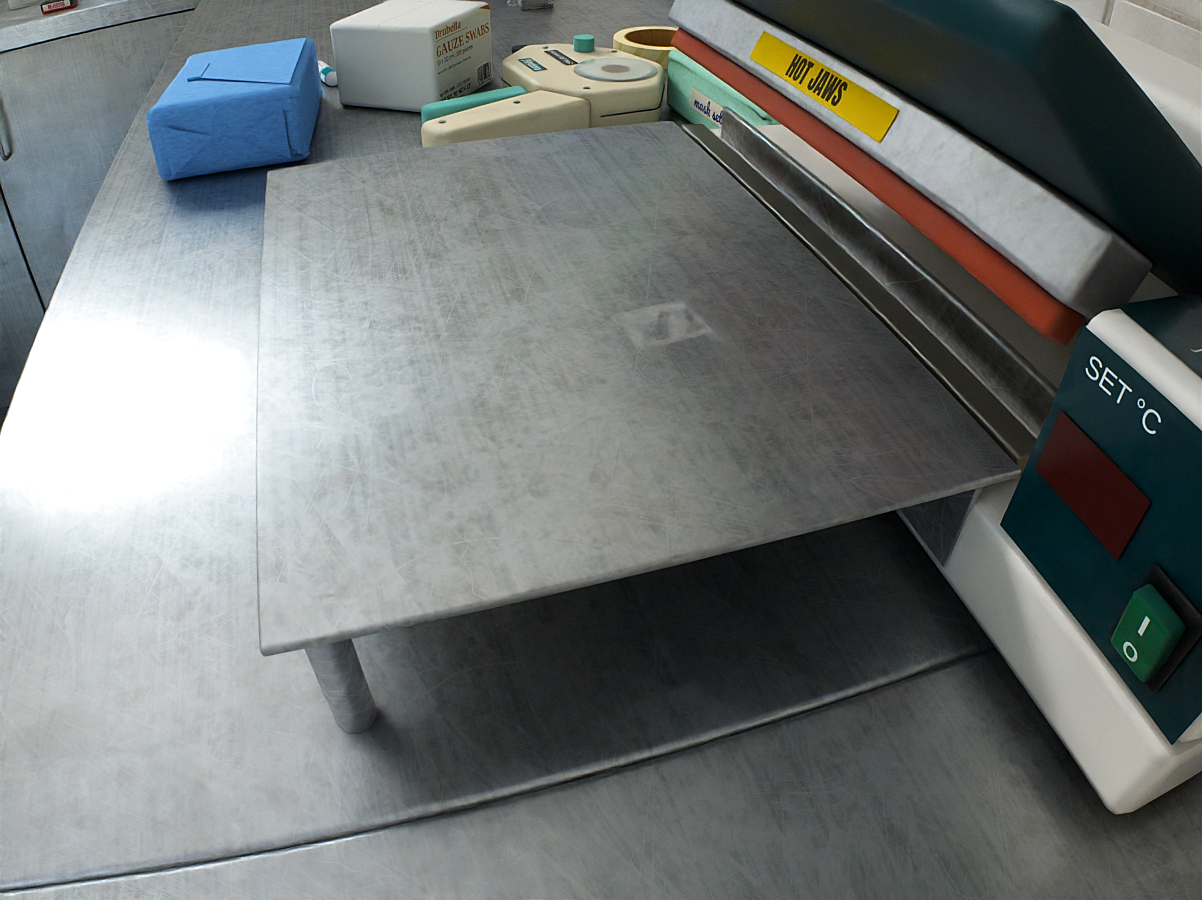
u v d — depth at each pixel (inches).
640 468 10.31
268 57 24.42
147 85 52.51
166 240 19.99
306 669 10.80
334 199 16.00
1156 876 8.52
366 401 11.20
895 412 11.25
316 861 8.82
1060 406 8.62
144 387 15.34
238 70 23.41
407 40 24.89
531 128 23.36
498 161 17.37
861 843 9.14
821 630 11.49
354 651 9.44
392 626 8.52
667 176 16.89
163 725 9.99
